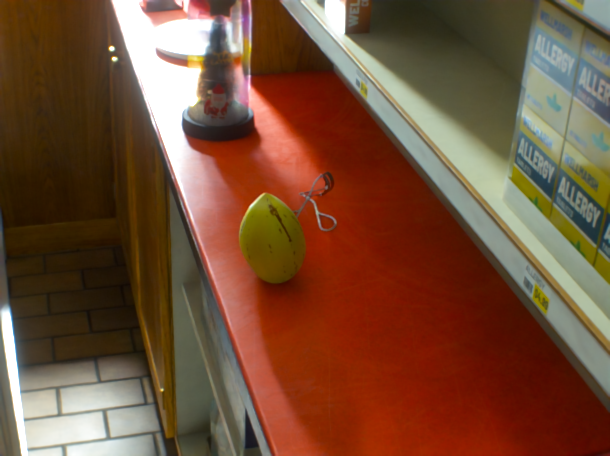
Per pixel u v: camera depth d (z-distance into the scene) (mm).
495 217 759
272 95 1547
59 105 2568
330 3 1170
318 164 1341
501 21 1046
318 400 911
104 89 2582
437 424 889
